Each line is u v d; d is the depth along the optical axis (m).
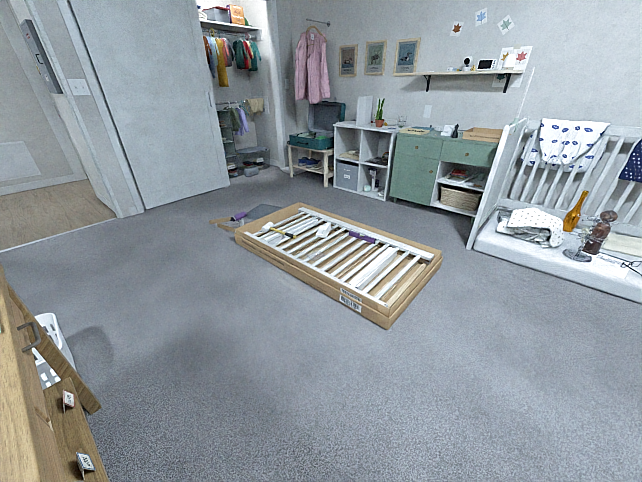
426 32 2.527
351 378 1.246
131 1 2.282
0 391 0.447
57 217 2.770
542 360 1.318
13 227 2.584
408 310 1.611
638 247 1.851
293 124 3.995
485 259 2.063
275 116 3.838
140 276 1.915
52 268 2.006
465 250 2.174
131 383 1.233
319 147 3.269
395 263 1.868
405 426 1.071
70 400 0.914
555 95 2.133
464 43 2.376
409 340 1.425
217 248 2.229
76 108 2.233
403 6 2.567
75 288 1.808
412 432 1.053
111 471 0.954
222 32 3.264
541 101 2.199
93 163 2.665
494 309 1.613
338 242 2.274
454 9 2.331
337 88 3.356
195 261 2.070
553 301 1.667
